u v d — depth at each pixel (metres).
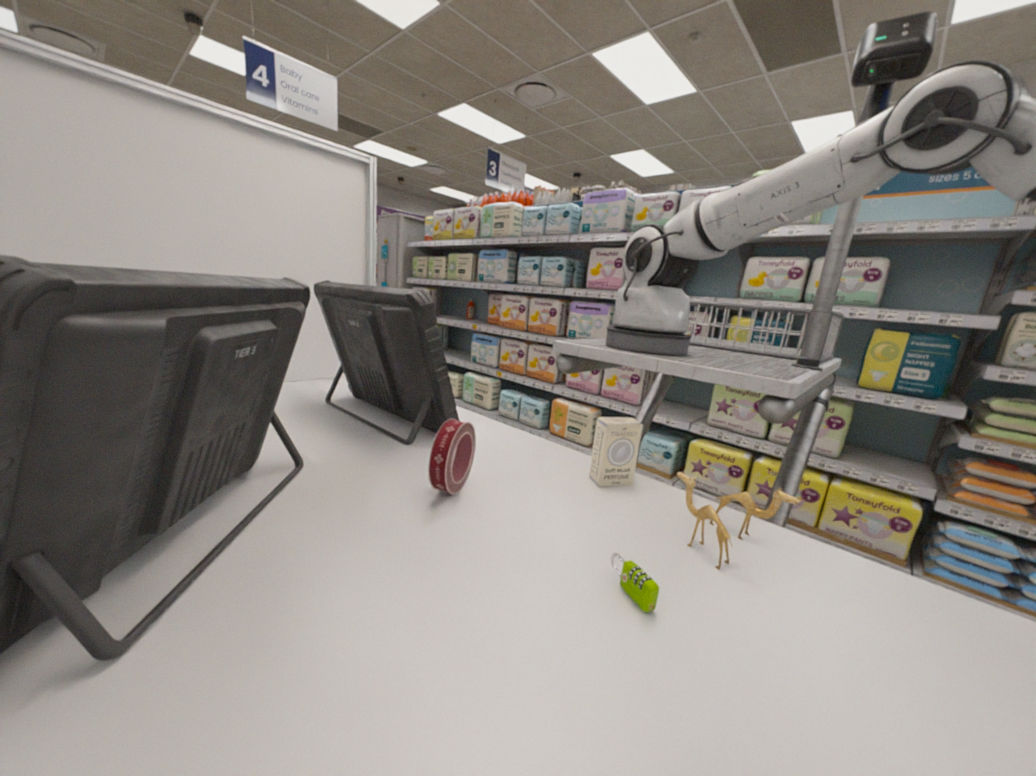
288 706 0.270
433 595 0.379
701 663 0.332
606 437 0.615
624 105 4.614
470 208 3.032
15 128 0.678
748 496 0.518
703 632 0.364
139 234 0.817
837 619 0.395
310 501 0.520
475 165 7.291
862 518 1.585
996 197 1.547
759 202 0.610
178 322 0.308
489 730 0.267
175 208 0.848
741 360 0.821
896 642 0.373
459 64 4.072
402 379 0.740
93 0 3.590
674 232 0.722
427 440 0.763
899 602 0.428
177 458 0.359
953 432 1.545
